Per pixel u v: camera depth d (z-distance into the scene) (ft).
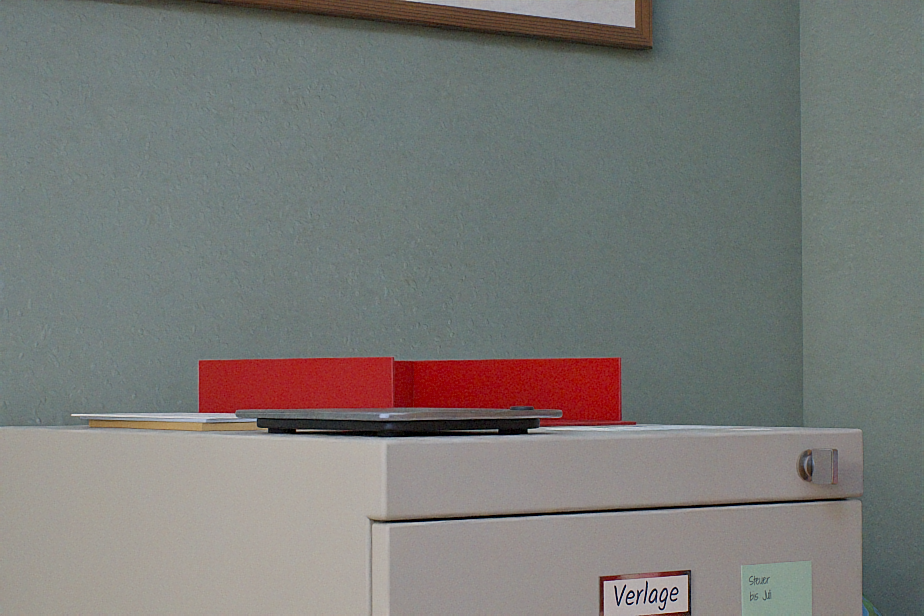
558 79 8.090
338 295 7.503
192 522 5.703
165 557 5.812
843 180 8.623
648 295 8.317
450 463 5.135
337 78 7.524
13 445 6.545
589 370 6.714
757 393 8.633
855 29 8.584
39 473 6.406
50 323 6.874
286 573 5.341
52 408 6.870
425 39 7.744
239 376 6.767
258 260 7.321
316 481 5.242
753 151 8.656
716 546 5.616
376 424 5.293
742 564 5.667
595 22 8.140
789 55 8.786
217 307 7.225
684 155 8.443
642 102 8.325
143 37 7.092
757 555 5.699
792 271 8.763
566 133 8.105
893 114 8.422
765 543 5.716
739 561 5.661
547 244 8.039
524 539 5.256
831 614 5.850
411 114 7.700
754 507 5.699
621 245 8.246
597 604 5.382
